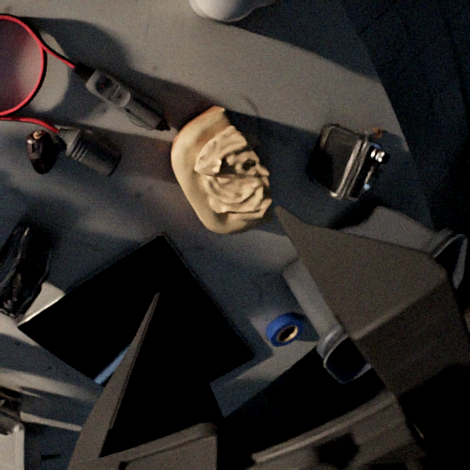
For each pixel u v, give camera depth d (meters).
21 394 0.358
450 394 0.059
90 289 0.305
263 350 0.492
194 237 0.329
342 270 0.065
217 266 0.362
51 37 0.185
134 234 0.302
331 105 0.304
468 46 1.285
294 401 2.386
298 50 0.261
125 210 0.285
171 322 0.128
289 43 0.255
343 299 0.058
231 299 0.399
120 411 0.080
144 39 0.214
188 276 0.343
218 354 0.440
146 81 0.232
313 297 0.345
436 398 0.059
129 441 0.077
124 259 0.302
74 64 0.195
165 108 0.250
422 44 1.189
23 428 0.369
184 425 0.097
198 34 0.226
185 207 0.307
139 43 0.214
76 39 0.194
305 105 0.295
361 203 0.397
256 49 0.249
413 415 0.061
